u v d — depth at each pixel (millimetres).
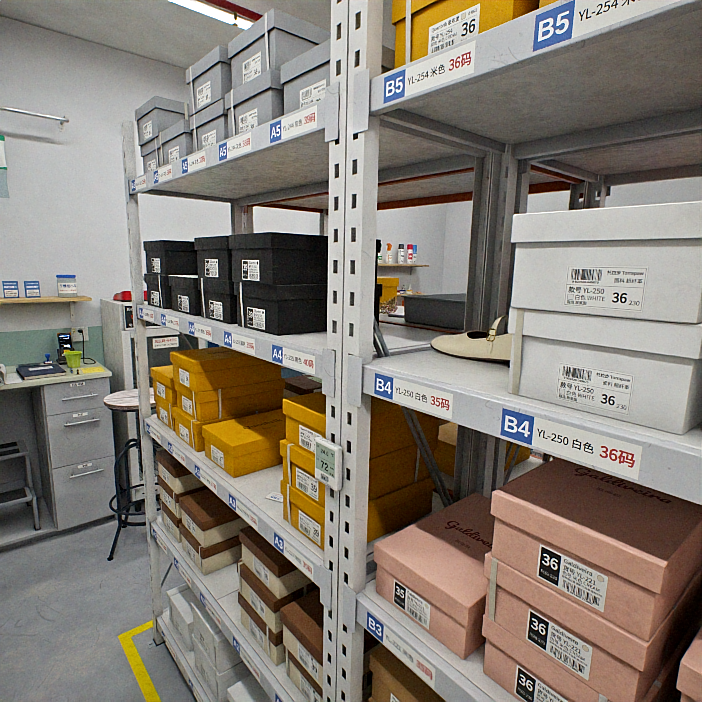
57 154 2714
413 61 604
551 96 665
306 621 1065
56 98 2671
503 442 1082
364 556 827
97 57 2768
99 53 2771
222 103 1081
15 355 2730
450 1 594
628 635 502
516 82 617
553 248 523
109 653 1852
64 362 2775
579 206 1284
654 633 505
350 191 718
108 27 2558
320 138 915
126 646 1886
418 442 955
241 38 996
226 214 3431
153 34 2626
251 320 1097
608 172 1173
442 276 5142
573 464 708
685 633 629
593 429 476
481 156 966
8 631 1949
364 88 669
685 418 451
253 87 959
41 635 1932
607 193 1229
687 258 429
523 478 657
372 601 812
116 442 2998
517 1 535
